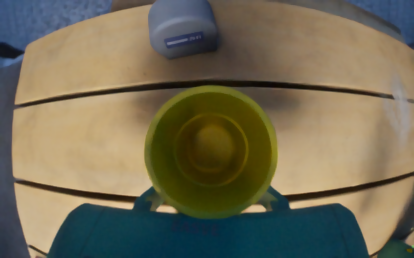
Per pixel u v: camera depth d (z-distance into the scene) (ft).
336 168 0.658
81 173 0.710
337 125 0.666
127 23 0.732
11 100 3.502
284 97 0.683
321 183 0.659
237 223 0.311
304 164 0.667
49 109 0.735
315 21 0.690
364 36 0.673
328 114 0.670
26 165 0.731
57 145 0.723
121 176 0.700
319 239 0.259
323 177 0.659
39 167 0.725
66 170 0.715
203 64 0.704
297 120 0.676
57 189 0.757
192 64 0.706
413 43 2.110
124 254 0.257
